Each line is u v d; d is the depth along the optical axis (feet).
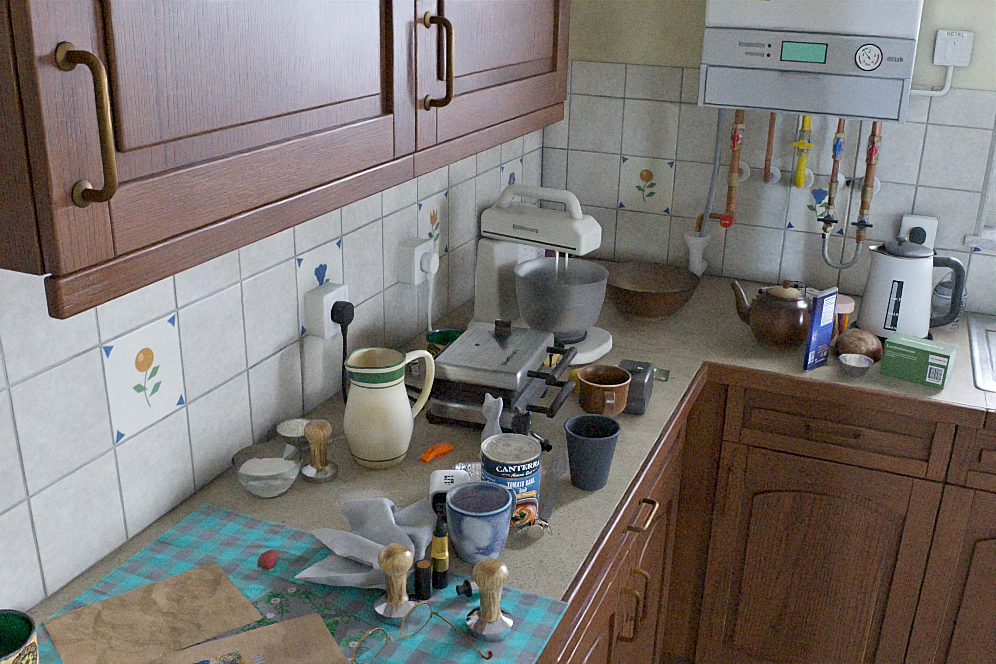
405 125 4.001
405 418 5.119
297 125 3.351
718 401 6.854
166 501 4.663
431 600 4.103
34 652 3.468
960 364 6.729
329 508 4.783
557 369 5.504
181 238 2.856
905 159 7.592
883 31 6.375
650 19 8.033
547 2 5.294
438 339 6.501
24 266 2.470
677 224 8.498
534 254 7.627
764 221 8.191
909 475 6.473
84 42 2.375
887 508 6.612
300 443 5.331
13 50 2.267
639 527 5.339
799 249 8.151
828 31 6.519
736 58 6.804
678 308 7.341
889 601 6.786
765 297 6.866
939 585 6.601
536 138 8.588
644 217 8.594
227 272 4.829
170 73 2.690
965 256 7.645
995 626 6.543
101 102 2.314
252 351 5.135
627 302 7.230
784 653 7.265
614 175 8.579
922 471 6.396
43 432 3.869
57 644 3.749
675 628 7.613
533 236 6.528
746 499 7.009
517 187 6.615
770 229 8.193
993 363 6.795
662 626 7.266
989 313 7.708
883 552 6.696
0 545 3.746
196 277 4.613
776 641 7.258
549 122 5.642
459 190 7.251
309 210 3.466
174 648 3.744
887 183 7.704
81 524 4.148
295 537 4.526
